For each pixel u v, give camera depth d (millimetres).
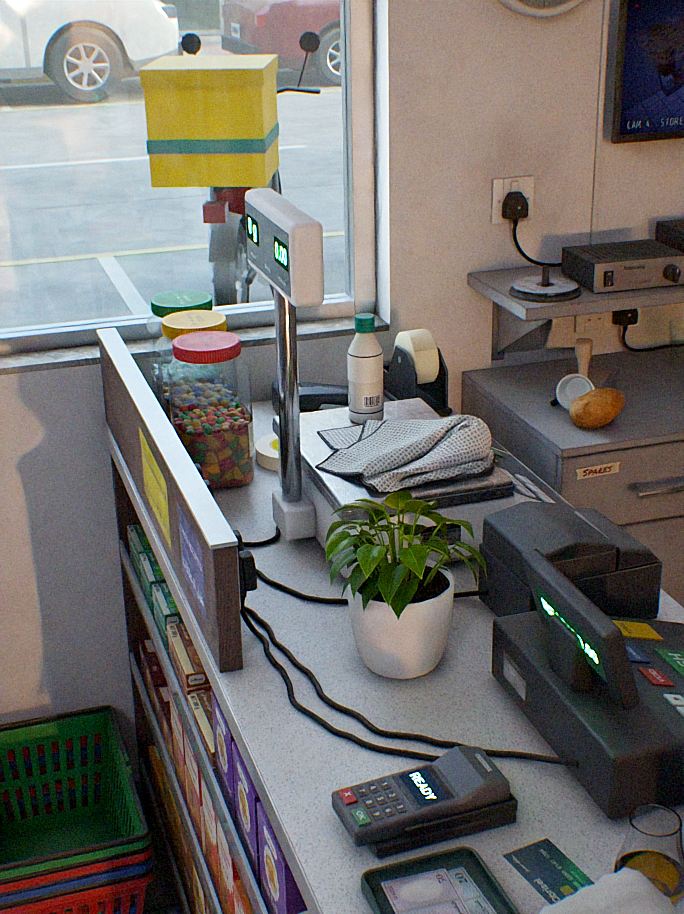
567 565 1651
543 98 2530
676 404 2481
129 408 2120
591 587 1676
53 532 2544
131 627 2610
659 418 2416
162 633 2234
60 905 2300
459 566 1896
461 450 1863
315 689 1607
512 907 1232
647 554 1689
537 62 2500
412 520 1829
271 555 1940
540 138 2557
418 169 2504
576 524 1710
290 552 1947
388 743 1501
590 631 1365
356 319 2006
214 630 1639
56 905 2297
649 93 2524
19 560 2544
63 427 2475
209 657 1682
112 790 2605
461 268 2605
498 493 1846
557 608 1447
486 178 2553
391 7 2380
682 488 2344
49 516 2530
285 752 1489
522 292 2425
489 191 2564
